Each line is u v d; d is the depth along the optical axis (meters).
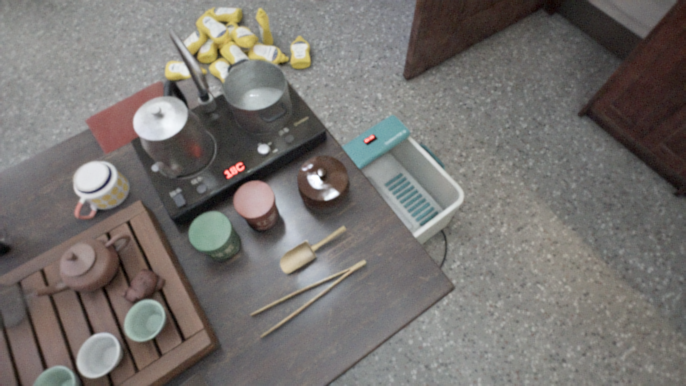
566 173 1.664
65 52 2.053
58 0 2.230
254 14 2.141
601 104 1.664
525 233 1.553
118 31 2.111
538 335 1.388
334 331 0.732
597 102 1.675
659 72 1.417
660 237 1.532
